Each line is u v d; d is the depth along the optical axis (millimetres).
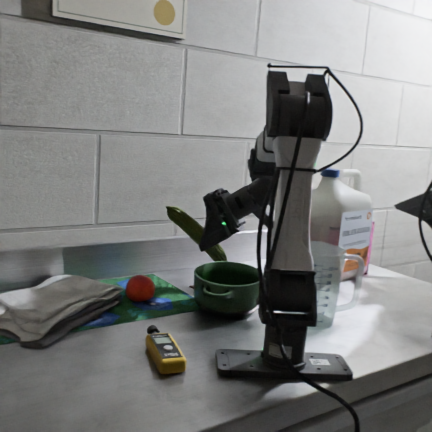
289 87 783
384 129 1634
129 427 606
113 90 1103
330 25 1424
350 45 1482
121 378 717
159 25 1123
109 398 665
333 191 1205
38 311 876
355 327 967
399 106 1656
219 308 953
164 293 1075
